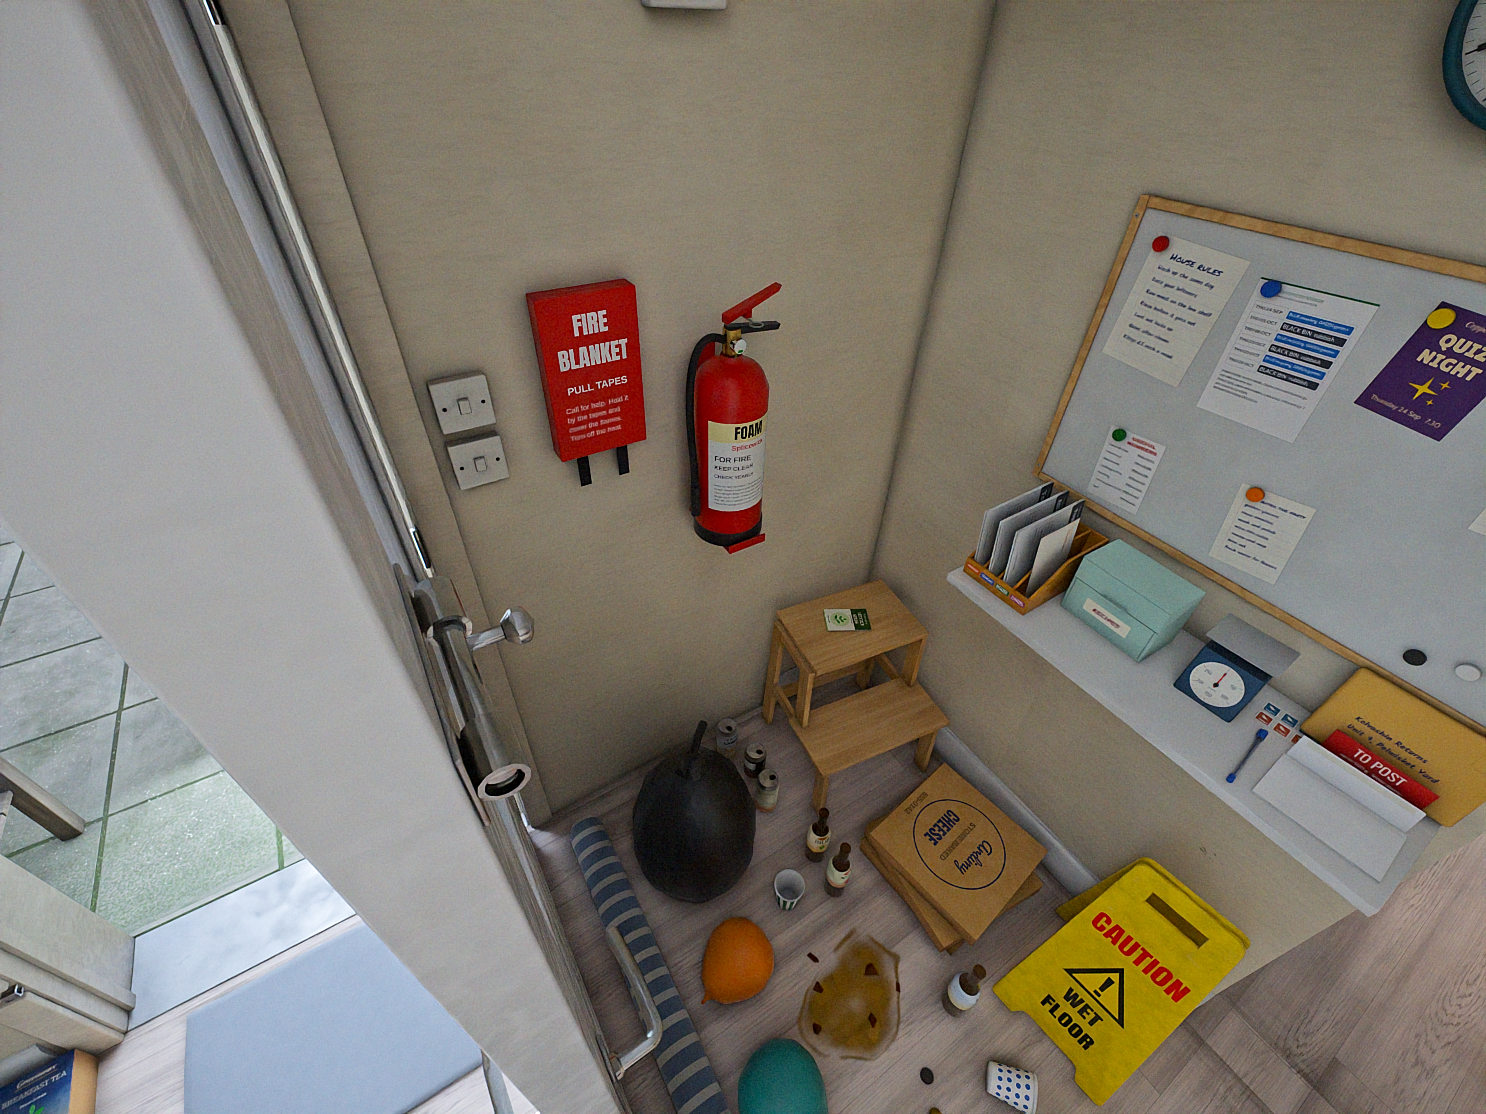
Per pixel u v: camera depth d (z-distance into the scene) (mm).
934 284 1463
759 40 969
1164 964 1207
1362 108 807
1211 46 913
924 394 1599
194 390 96
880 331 1458
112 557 103
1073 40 1060
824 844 1690
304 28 708
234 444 103
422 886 197
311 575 122
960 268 1390
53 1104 1270
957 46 1155
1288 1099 1399
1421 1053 1470
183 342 93
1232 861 1294
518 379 1065
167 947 1553
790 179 1126
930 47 1127
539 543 1278
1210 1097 1397
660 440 1296
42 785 1861
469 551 1202
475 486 1106
